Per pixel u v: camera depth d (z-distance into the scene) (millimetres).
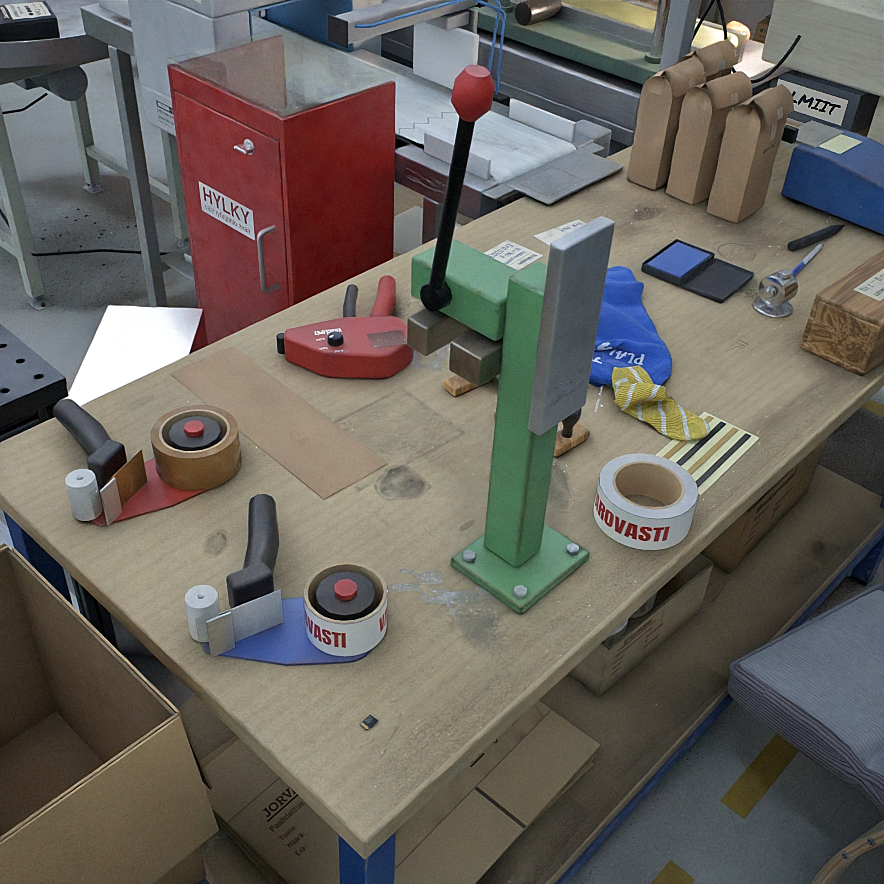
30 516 1189
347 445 1306
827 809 1913
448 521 1210
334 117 1799
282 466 1273
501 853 1561
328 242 1932
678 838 1855
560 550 1164
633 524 1168
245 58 1986
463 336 1007
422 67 2213
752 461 1317
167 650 1050
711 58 1867
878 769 1603
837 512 2205
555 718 1750
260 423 1332
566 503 1242
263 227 1895
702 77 1833
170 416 1254
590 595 1130
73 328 3006
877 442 2751
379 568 1148
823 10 1955
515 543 1117
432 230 1978
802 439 1356
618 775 1695
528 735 1722
